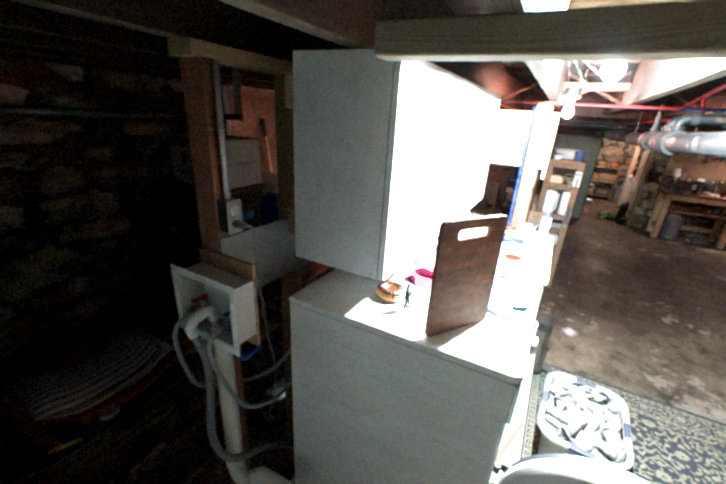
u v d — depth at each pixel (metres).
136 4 0.780
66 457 1.639
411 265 1.398
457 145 1.405
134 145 2.465
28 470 1.585
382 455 1.127
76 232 2.273
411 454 1.062
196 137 0.991
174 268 1.059
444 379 0.920
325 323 1.068
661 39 0.430
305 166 1.029
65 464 1.619
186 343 2.225
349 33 0.798
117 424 1.827
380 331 0.974
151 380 1.821
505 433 1.864
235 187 2.214
